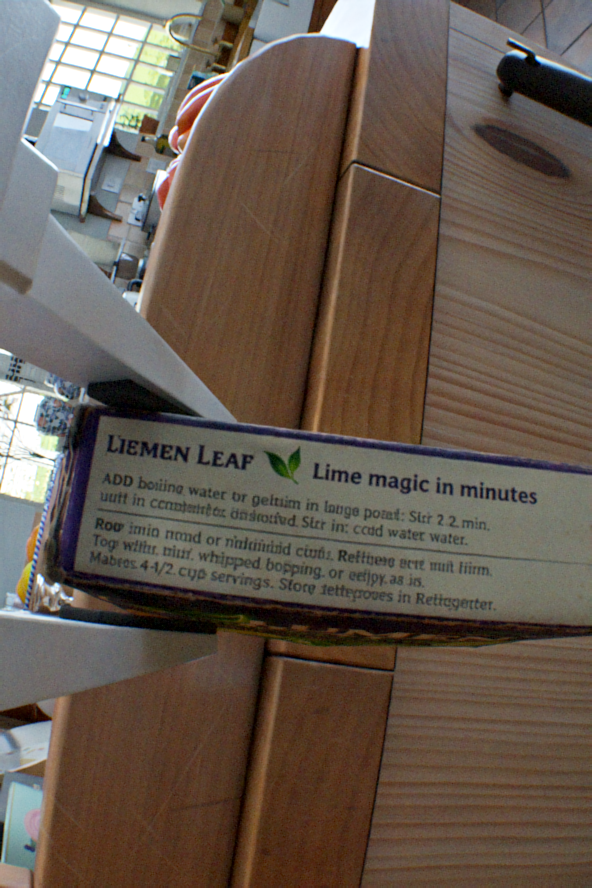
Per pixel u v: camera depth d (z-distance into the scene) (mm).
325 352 215
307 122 247
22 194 74
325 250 239
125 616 99
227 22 3810
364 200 233
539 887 215
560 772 229
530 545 105
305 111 248
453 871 207
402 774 210
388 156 241
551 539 105
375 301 224
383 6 263
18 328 87
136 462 106
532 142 299
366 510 105
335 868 177
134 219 3325
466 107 290
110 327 94
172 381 110
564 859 221
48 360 98
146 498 104
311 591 101
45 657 78
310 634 141
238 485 106
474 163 282
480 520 106
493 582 103
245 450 107
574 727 235
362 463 108
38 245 76
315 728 185
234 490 106
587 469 109
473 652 229
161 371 107
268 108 243
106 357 96
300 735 184
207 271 220
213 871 176
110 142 3286
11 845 324
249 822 177
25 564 2805
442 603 102
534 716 231
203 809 180
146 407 110
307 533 104
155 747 181
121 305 97
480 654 229
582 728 236
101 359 96
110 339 94
